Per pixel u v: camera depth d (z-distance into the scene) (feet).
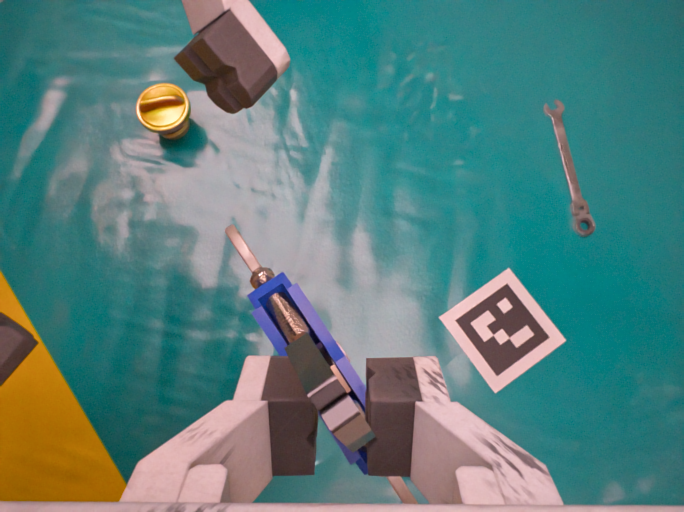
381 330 1.675
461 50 1.928
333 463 1.576
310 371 0.243
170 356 1.657
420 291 1.706
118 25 1.959
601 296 1.700
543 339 1.665
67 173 1.812
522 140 1.837
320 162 1.819
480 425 0.294
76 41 1.942
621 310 1.688
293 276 1.719
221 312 1.691
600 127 1.849
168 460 0.265
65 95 1.887
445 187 1.795
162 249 1.743
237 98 0.401
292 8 1.975
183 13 1.971
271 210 1.776
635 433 1.595
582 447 1.585
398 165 1.815
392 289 1.708
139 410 1.616
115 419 1.610
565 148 1.813
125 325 1.681
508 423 1.603
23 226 1.765
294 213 1.773
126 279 1.719
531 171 1.808
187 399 1.624
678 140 1.836
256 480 0.322
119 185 1.800
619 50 1.926
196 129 1.852
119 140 1.842
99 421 1.609
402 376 0.340
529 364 1.646
